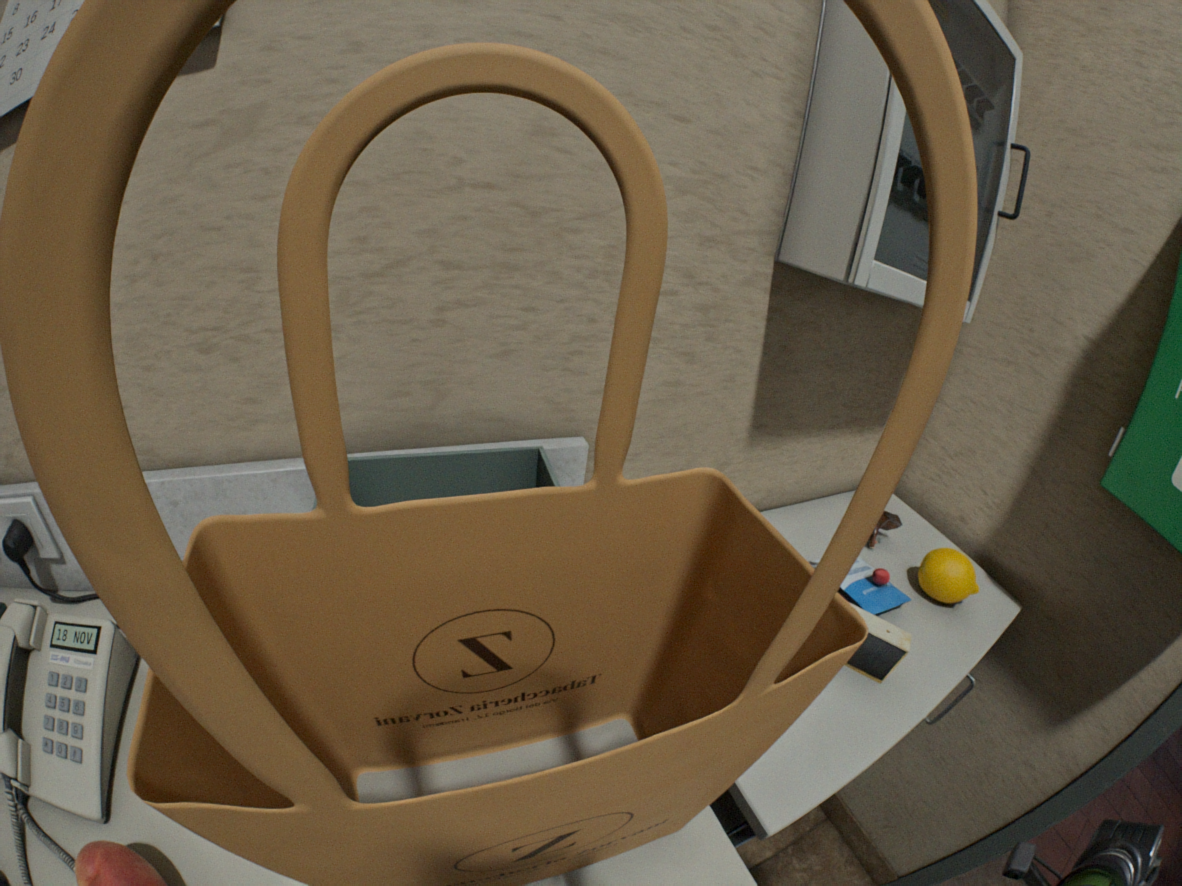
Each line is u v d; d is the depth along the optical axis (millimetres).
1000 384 572
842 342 543
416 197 282
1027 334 513
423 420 377
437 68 89
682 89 307
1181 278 200
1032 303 495
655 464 516
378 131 93
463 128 268
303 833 69
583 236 350
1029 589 522
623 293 149
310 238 100
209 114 175
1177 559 274
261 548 138
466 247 317
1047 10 254
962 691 619
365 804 67
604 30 258
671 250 387
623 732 323
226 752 96
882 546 611
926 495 725
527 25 238
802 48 312
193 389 267
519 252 336
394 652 194
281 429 322
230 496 307
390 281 306
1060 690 433
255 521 132
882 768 765
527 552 194
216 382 276
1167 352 240
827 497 713
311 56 190
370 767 249
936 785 625
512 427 417
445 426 388
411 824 81
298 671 177
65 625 173
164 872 104
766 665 99
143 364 234
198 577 113
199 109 168
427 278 317
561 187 321
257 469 312
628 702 322
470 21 222
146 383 242
